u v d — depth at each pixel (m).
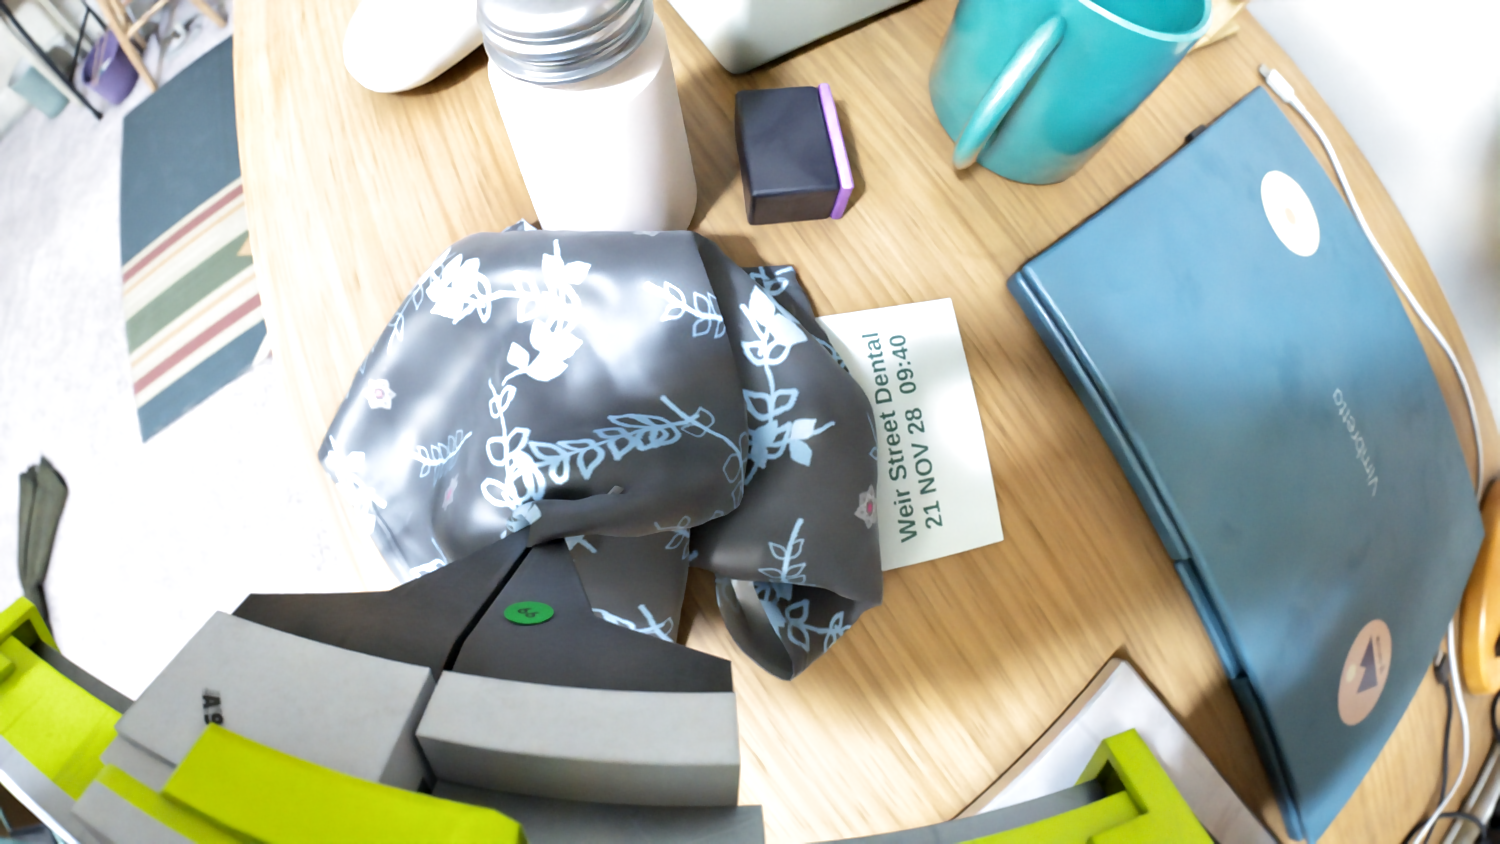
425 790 0.050
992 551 0.169
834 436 0.162
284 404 0.884
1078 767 0.128
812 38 0.237
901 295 0.205
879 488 0.178
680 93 0.238
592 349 0.156
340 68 0.246
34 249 0.986
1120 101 0.168
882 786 0.138
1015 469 0.180
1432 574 0.125
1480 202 0.178
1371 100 0.243
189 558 0.749
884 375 0.193
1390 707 0.102
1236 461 0.159
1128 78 0.157
